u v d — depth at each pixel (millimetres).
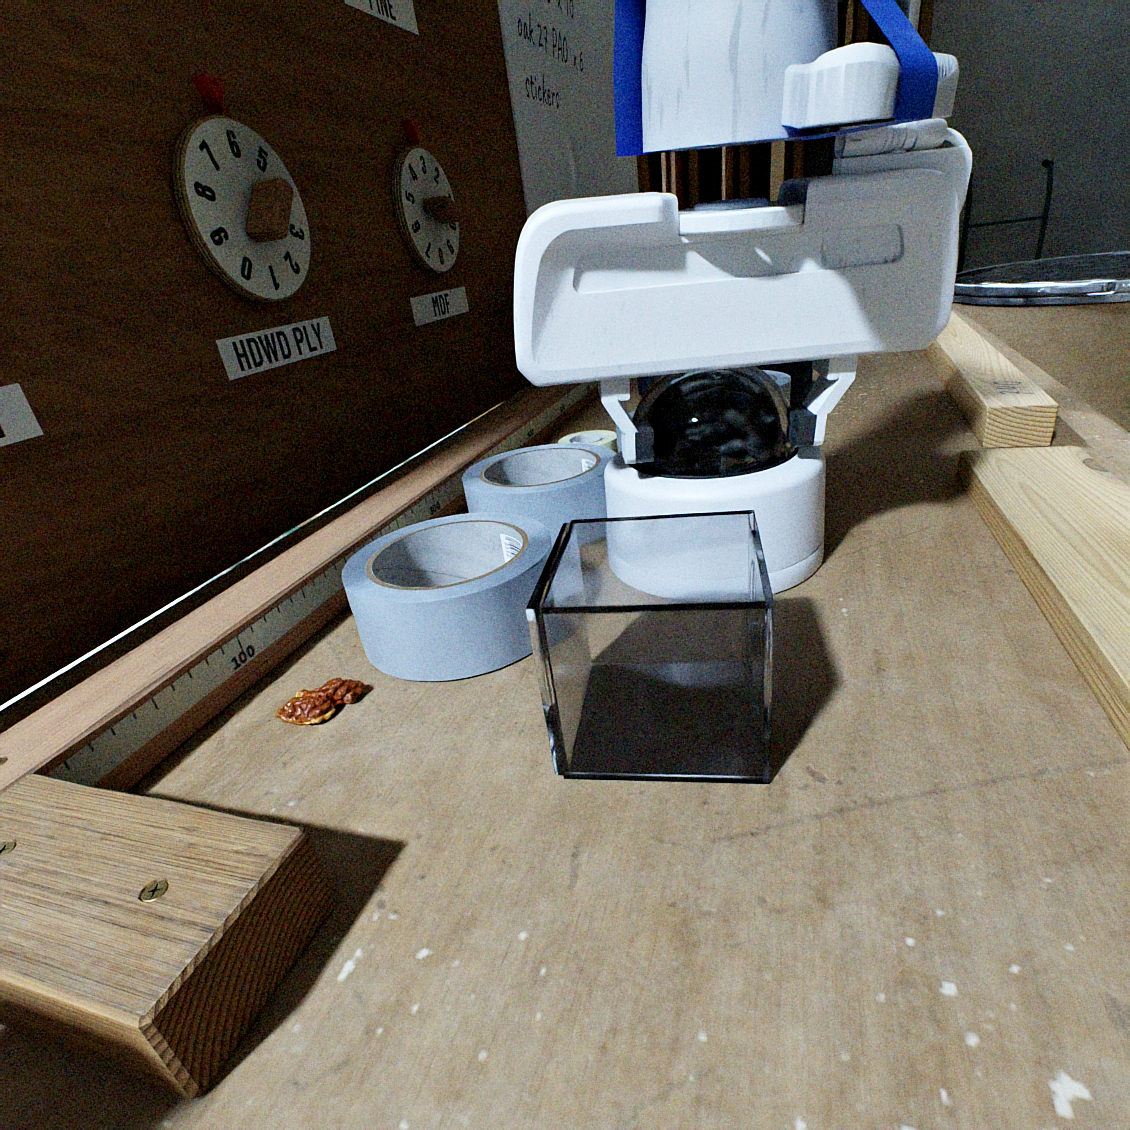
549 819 236
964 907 188
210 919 175
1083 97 3298
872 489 470
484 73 831
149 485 428
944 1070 154
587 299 289
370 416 640
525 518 379
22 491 359
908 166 282
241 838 199
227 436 484
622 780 249
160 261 430
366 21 614
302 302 550
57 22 368
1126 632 258
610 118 1311
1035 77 3318
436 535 386
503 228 896
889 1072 155
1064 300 1216
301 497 557
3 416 349
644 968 184
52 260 369
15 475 356
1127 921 179
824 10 234
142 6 413
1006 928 181
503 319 906
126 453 413
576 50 1118
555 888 211
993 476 413
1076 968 170
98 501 398
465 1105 160
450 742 281
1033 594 321
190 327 452
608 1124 152
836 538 408
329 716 305
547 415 704
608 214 264
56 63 368
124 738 275
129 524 417
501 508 428
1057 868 195
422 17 699
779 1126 148
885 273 290
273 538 530
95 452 395
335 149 581
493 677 321
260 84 501
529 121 949
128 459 415
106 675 298
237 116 483
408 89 680
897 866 202
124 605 415
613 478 371
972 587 338
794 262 288
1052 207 3529
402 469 672
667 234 275
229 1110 165
